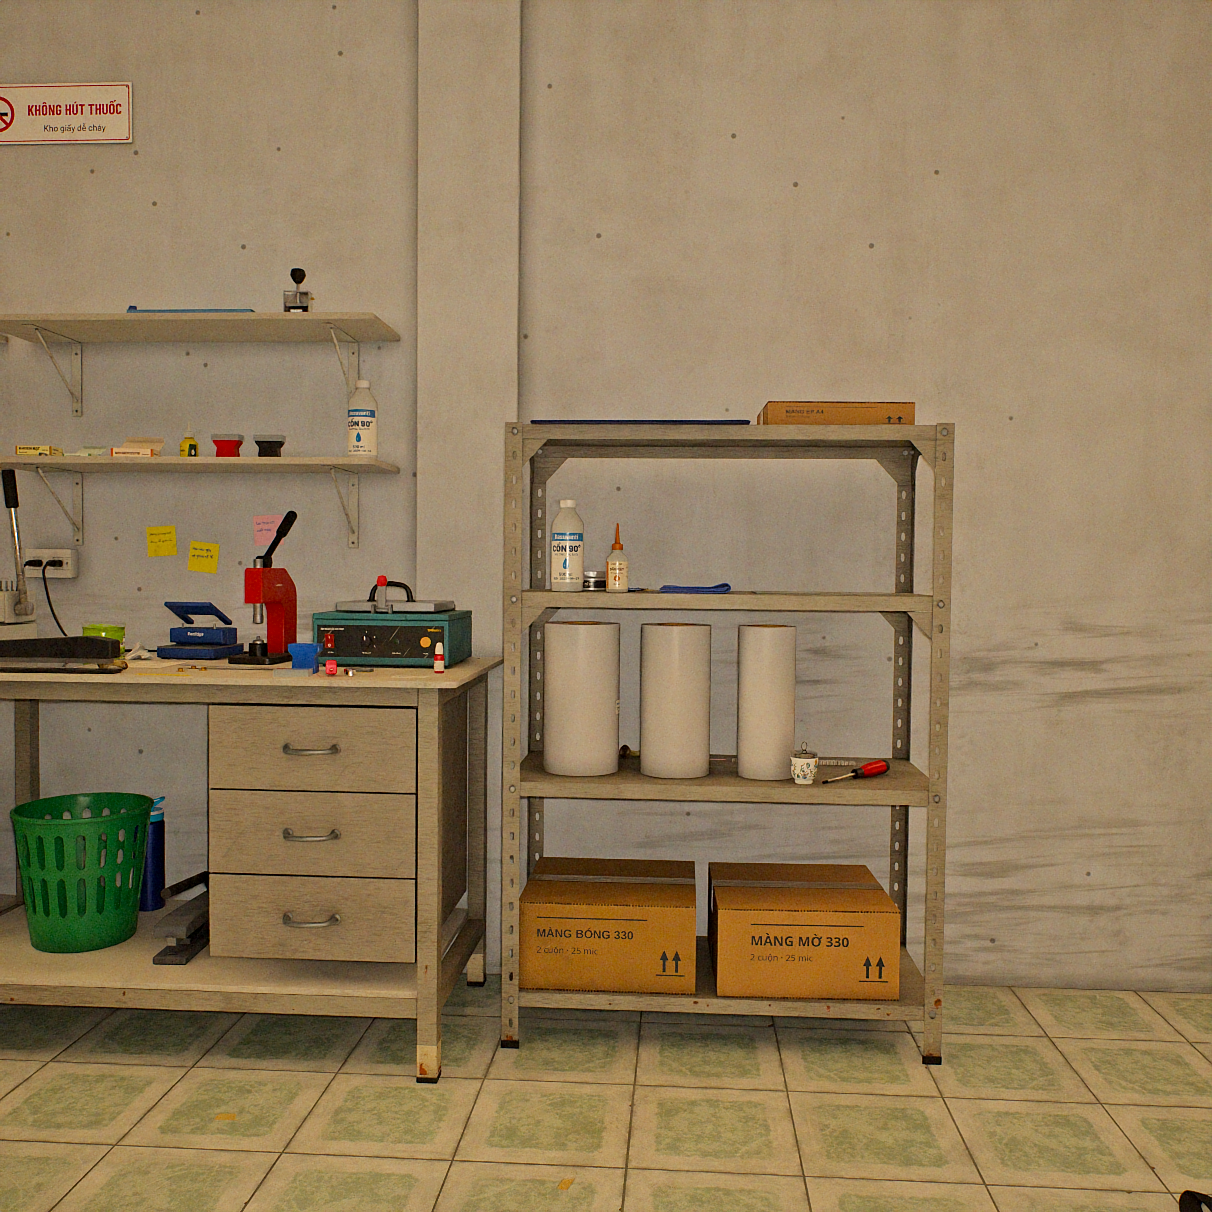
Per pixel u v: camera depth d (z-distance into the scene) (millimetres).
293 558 2758
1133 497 2620
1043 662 2648
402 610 2384
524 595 2272
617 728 2408
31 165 2765
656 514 2695
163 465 2576
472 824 2630
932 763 2228
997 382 2631
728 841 2713
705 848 2717
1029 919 2672
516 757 2283
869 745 2682
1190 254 2592
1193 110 2580
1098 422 2619
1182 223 2591
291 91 2716
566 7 2665
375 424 2632
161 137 2741
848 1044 2344
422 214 2666
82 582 2795
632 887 2423
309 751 2091
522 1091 2118
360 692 2127
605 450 2644
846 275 2645
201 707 2787
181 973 2231
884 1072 2214
